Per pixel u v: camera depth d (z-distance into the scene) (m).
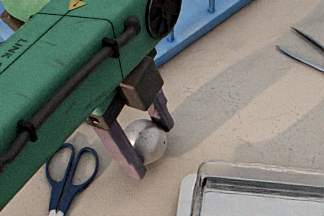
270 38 0.856
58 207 0.746
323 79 0.837
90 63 0.464
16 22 0.635
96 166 0.763
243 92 0.821
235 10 0.860
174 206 0.757
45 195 0.750
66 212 0.744
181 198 0.743
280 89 0.827
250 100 0.818
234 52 0.843
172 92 0.814
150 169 0.772
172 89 0.816
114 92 0.634
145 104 0.643
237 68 0.834
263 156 0.789
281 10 0.875
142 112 0.800
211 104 0.811
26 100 0.433
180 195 0.745
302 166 0.788
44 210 0.743
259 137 0.799
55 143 0.468
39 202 0.746
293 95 0.825
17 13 0.548
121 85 0.624
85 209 0.747
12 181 0.442
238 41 0.850
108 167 0.769
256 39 0.853
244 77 0.830
